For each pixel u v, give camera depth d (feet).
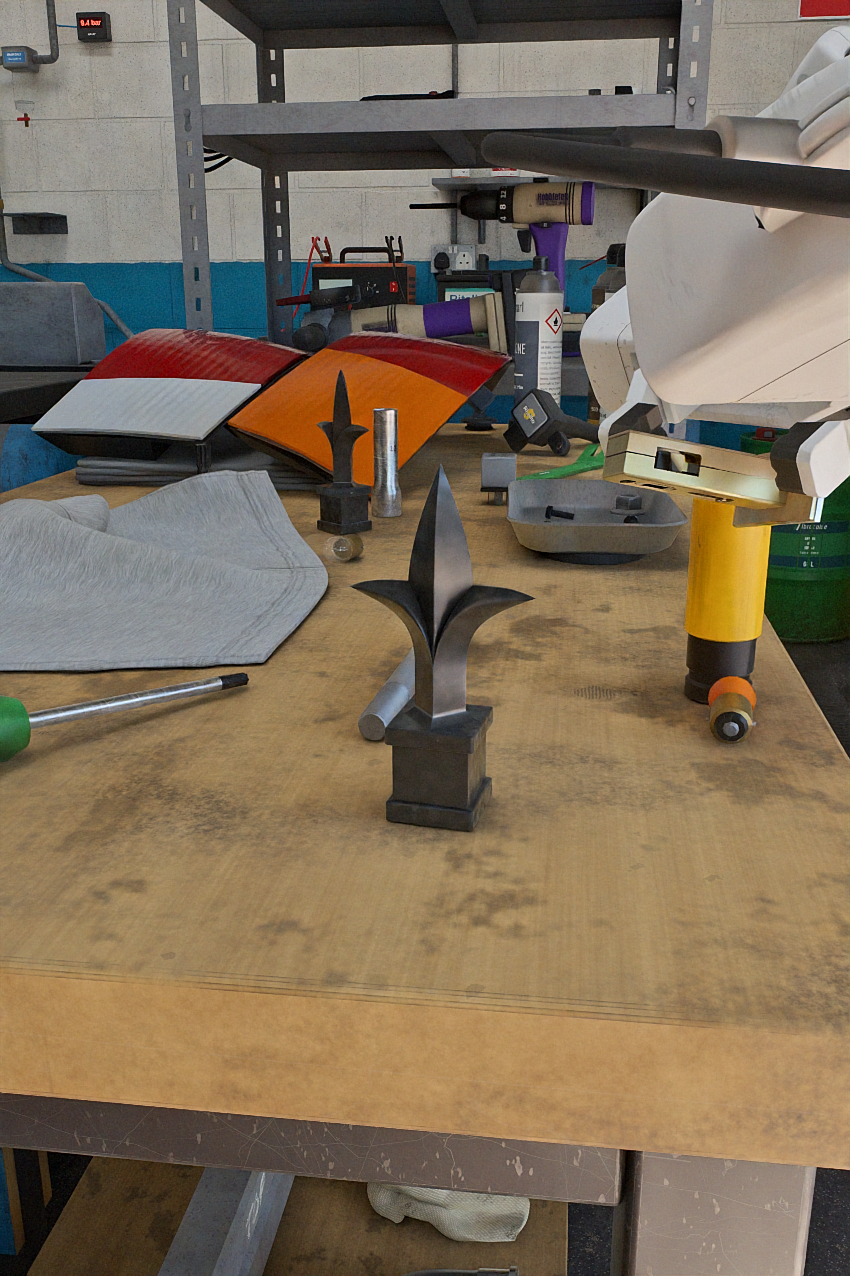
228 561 2.218
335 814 1.164
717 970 0.893
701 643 1.458
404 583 1.111
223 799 1.199
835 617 11.165
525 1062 0.868
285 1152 1.067
